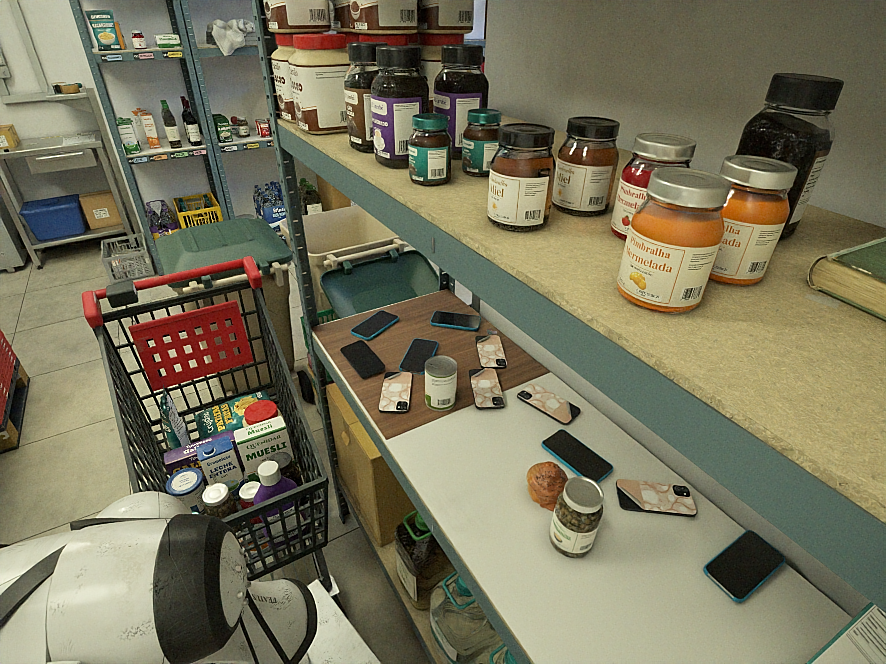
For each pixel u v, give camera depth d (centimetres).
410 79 68.4
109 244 412.9
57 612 29.2
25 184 374.3
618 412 114.8
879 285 39.6
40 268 372.6
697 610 76.3
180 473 133.7
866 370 34.0
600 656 70.7
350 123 81.3
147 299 335.9
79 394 252.6
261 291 168.9
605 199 57.5
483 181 69.8
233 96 369.3
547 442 105.3
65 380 261.8
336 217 253.6
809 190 50.5
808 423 29.5
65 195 392.3
